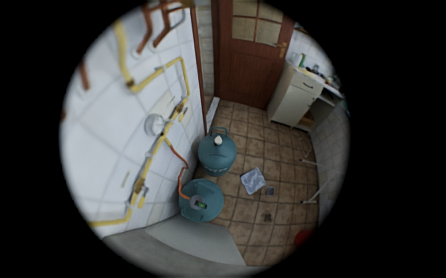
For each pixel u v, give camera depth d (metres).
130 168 0.254
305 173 0.873
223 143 0.668
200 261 0.191
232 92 1.482
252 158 1.091
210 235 0.468
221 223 0.749
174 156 0.552
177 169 0.624
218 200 0.516
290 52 0.727
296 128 1.233
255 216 0.744
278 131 1.259
